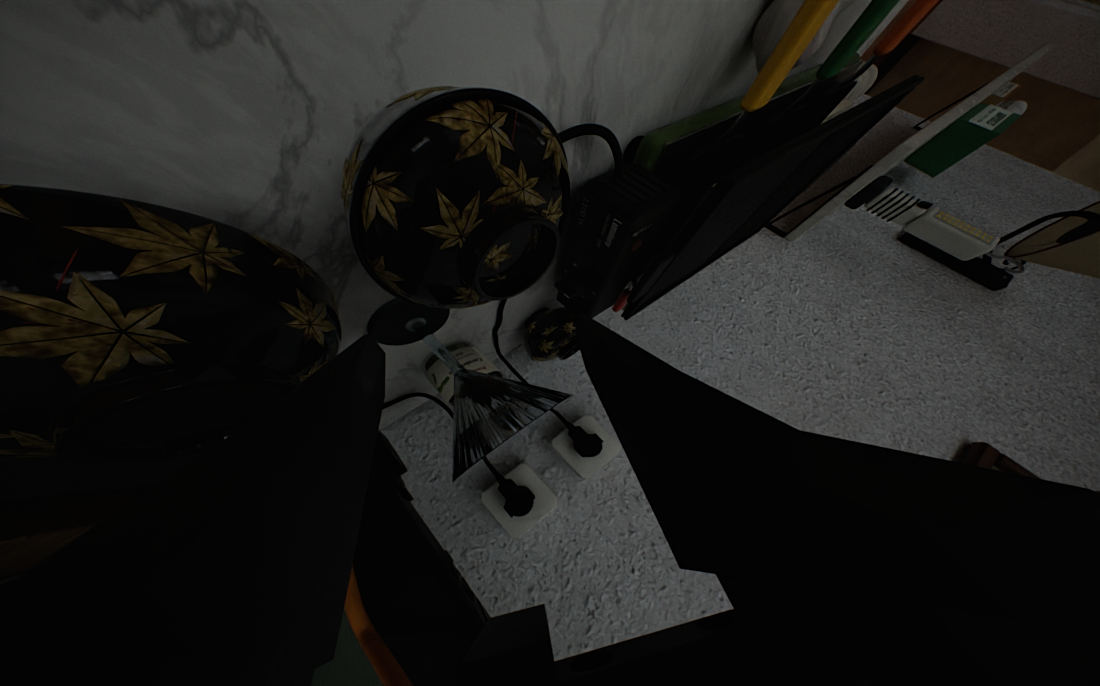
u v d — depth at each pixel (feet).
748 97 0.647
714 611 1.218
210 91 0.296
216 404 0.322
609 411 0.264
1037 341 2.007
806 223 2.119
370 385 0.236
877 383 1.768
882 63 8.998
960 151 2.342
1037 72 6.904
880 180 1.855
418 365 1.087
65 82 0.247
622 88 0.611
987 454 1.540
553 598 1.200
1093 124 7.378
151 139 0.298
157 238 0.259
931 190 2.754
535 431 1.497
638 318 1.858
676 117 0.807
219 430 0.359
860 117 0.851
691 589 1.247
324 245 0.497
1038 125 7.890
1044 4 6.389
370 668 0.919
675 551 0.222
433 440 1.442
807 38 0.552
